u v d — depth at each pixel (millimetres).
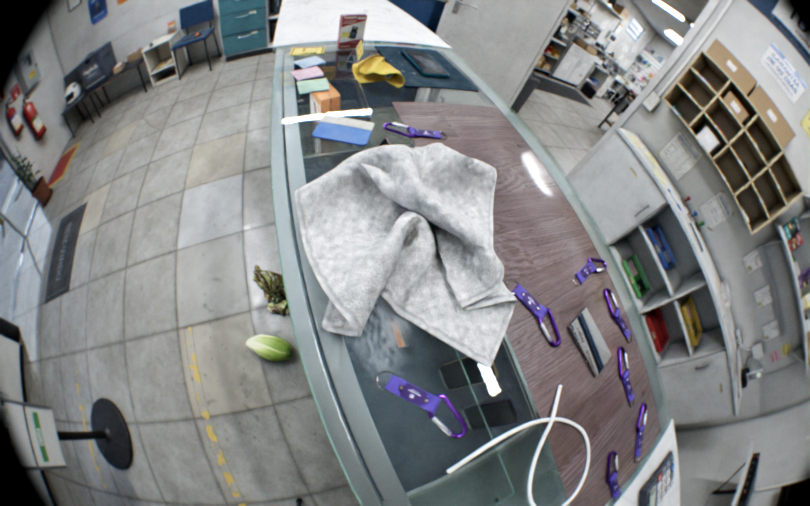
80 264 690
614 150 1115
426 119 437
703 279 803
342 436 209
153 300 878
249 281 1102
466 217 345
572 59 3408
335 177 289
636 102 1076
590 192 1352
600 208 1313
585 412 267
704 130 641
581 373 292
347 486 813
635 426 271
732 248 722
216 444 718
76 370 445
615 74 3946
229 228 1179
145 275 905
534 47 1548
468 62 1587
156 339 809
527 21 1298
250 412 848
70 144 833
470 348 270
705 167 799
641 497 201
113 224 905
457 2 1088
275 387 936
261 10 1531
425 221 281
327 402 221
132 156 1128
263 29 1756
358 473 194
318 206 286
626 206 1145
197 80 1660
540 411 257
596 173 1274
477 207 361
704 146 671
